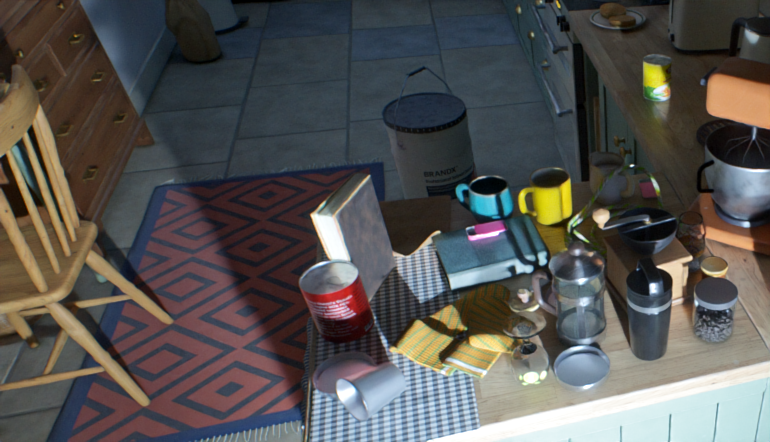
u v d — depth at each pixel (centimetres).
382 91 386.8
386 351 116.8
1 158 237.5
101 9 336.6
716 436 132.7
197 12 388.3
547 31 266.0
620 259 122.0
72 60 275.3
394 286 129.1
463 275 127.3
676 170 165.5
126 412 214.8
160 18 407.9
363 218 119.8
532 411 109.0
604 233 145.1
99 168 279.7
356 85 390.6
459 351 116.3
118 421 212.1
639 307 109.7
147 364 229.6
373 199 122.5
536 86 401.7
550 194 140.7
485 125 363.9
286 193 307.2
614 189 149.8
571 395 111.9
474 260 129.9
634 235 125.9
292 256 275.0
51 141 195.3
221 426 212.7
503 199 139.6
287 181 314.3
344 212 113.8
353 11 473.4
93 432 208.7
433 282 130.5
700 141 173.0
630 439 124.3
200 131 344.3
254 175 316.7
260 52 416.7
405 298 126.8
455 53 430.4
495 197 138.2
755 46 178.6
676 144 174.9
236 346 237.6
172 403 218.3
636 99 192.6
